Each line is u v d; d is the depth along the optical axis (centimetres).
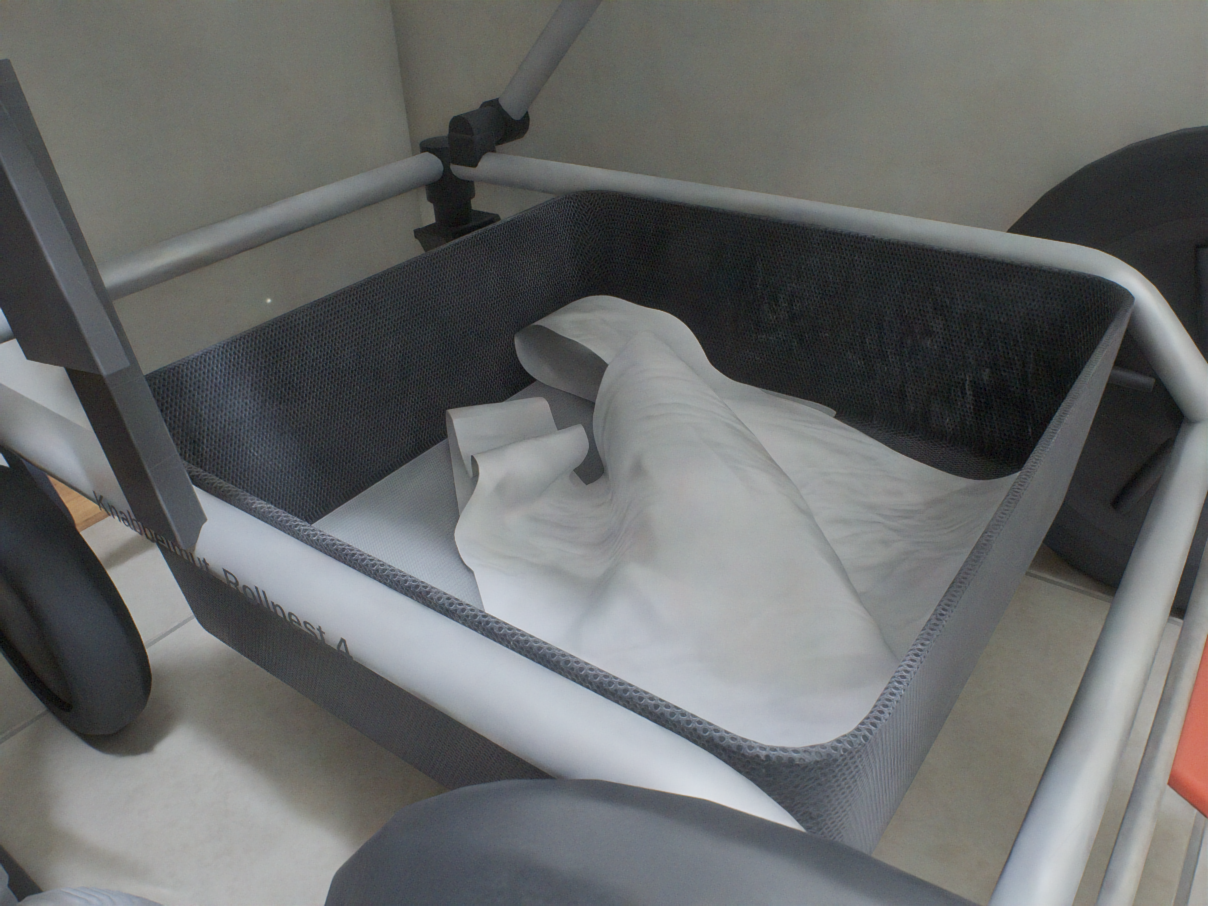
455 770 35.8
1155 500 44.9
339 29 83.4
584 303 63.9
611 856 14.3
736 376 64.5
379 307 53.7
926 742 35.6
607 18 74.3
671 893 13.3
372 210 92.4
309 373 50.8
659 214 63.1
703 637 37.9
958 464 55.2
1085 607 62.2
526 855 15.1
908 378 57.1
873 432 58.7
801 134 69.2
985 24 58.5
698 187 62.4
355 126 87.9
